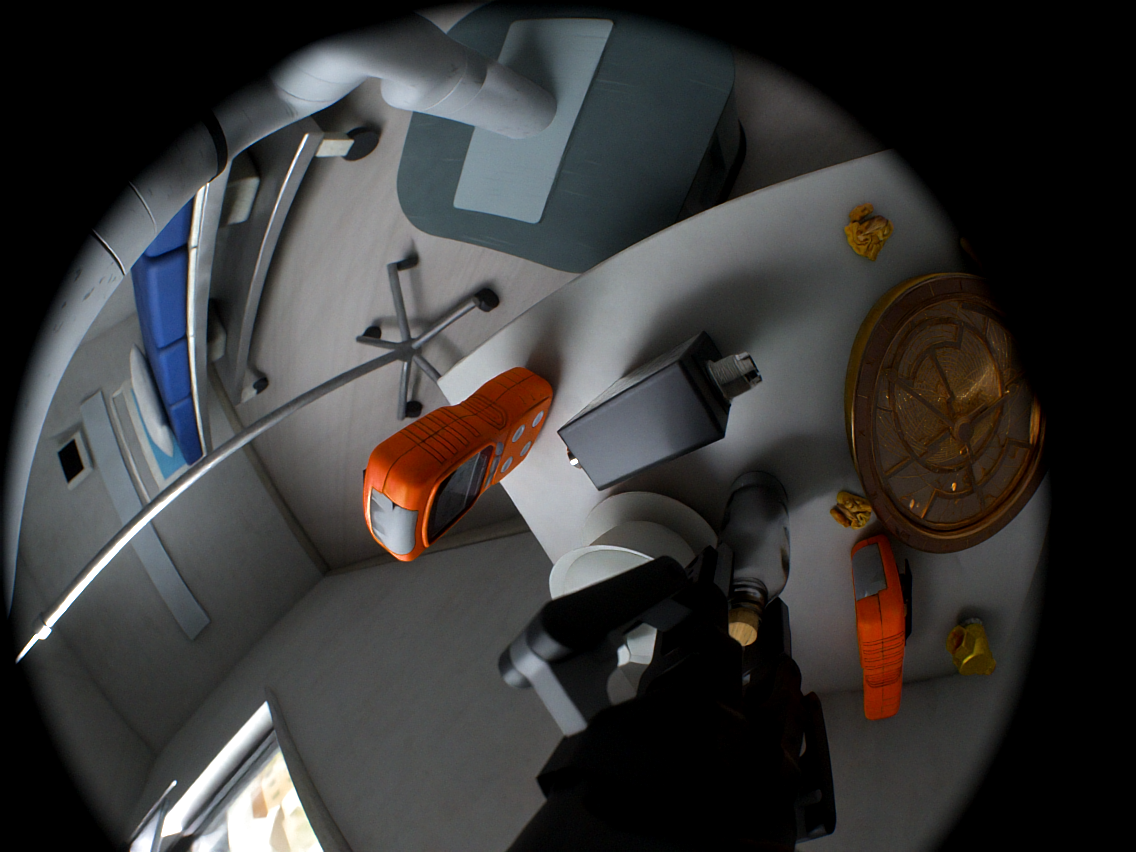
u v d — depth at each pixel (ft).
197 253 1.364
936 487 0.323
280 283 3.663
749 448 0.576
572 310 0.602
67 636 3.084
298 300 3.692
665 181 0.822
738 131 0.739
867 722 0.575
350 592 5.646
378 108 1.459
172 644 5.708
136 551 5.197
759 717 0.265
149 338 2.040
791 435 0.512
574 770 0.227
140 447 5.526
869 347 0.299
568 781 0.206
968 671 0.309
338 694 2.611
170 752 3.858
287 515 8.869
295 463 6.768
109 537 4.650
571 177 0.969
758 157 0.925
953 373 0.218
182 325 1.940
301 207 2.606
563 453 0.819
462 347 2.989
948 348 0.206
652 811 0.171
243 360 4.041
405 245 2.524
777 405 0.499
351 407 4.421
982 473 0.235
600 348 0.624
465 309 2.390
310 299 3.564
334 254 2.922
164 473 4.367
